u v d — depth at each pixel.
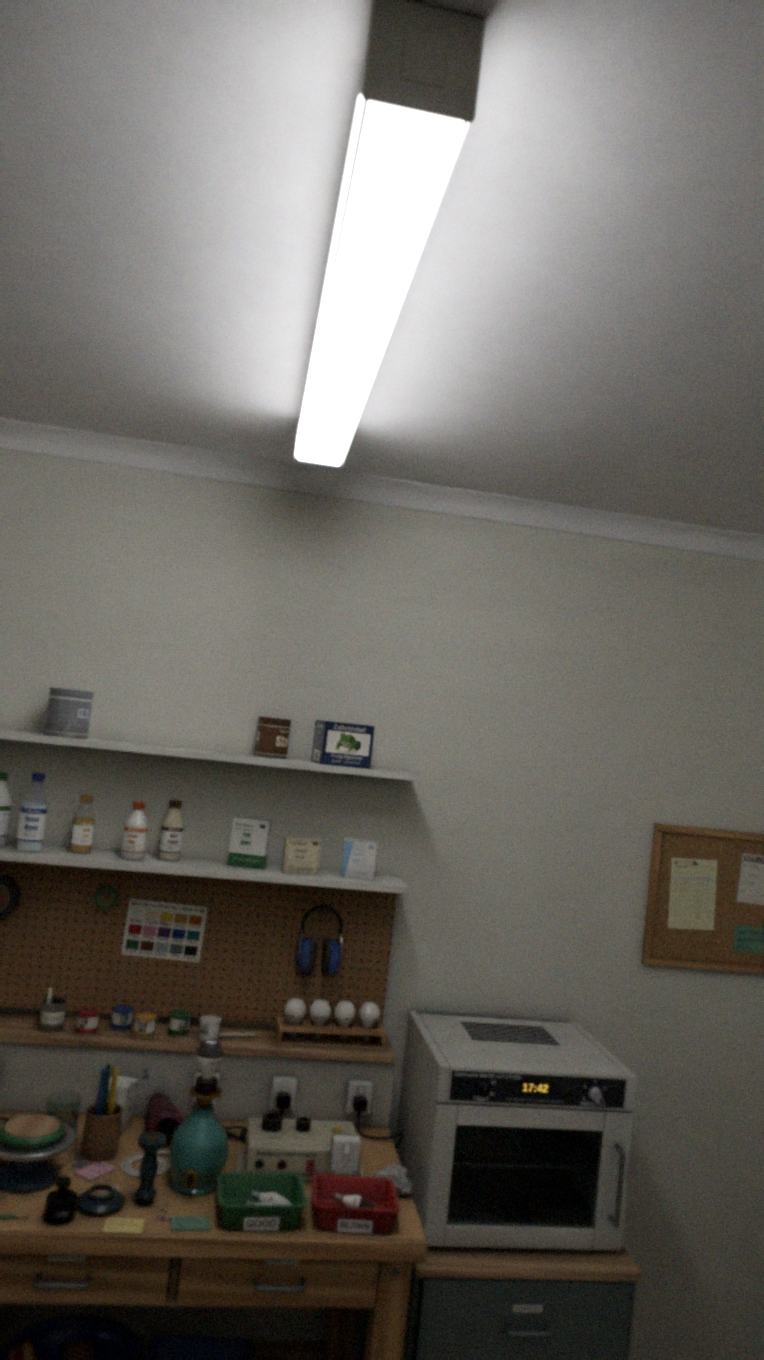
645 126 1.058
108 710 2.522
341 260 1.230
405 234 1.150
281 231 1.369
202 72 1.049
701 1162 2.738
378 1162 2.222
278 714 2.596
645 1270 2.696
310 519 2.634
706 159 1.104
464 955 2.651
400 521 2.677
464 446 2.267
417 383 1.898
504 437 2.169
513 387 1.863
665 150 1.096
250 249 1.432
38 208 1.380
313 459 2.158
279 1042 2.405
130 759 2.525
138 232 1.417
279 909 2.545
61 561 2.519
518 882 2.686
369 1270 1.921
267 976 2.532
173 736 2.547
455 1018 2.551
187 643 2.564
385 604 2.659
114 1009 2.396
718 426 1.953
